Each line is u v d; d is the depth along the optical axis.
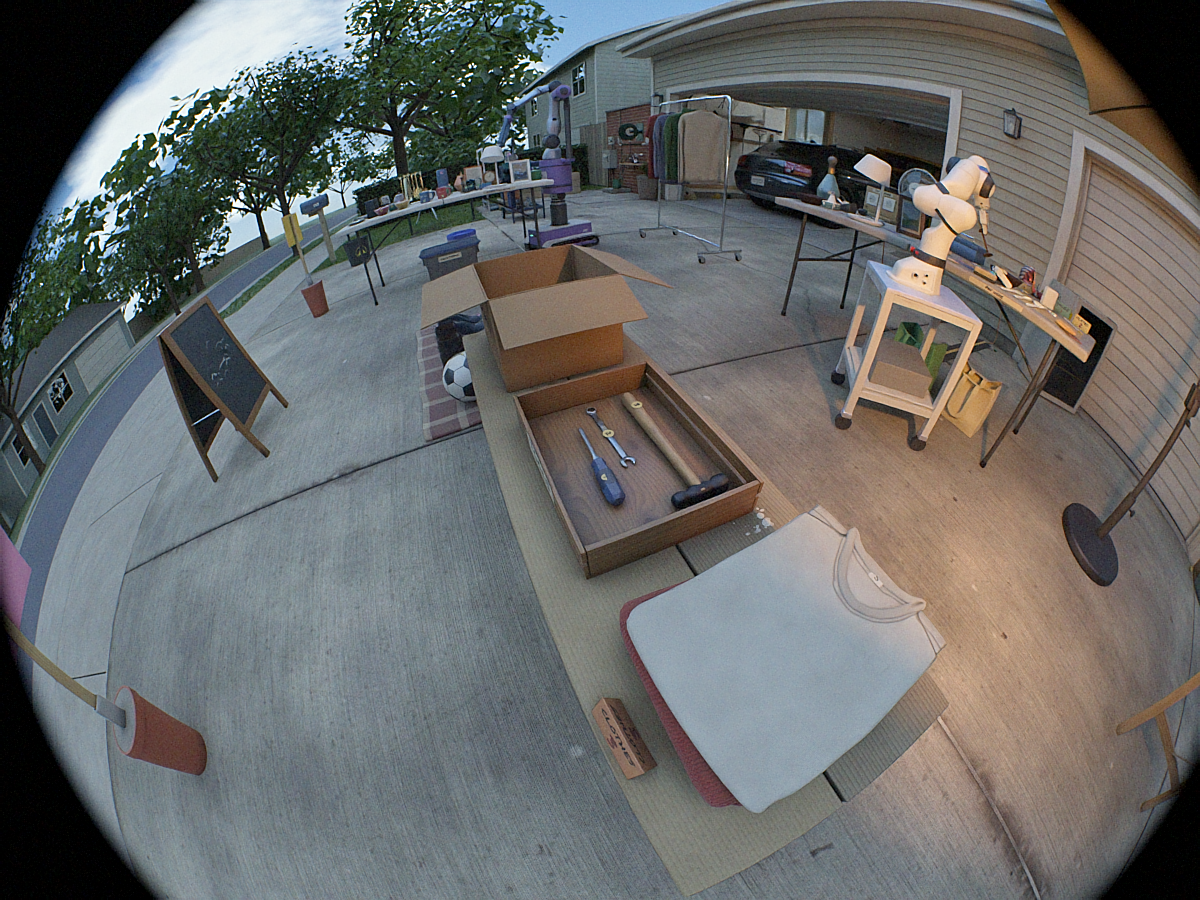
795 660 0.375
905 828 0.484
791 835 0.296
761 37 2.534
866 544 1.074
